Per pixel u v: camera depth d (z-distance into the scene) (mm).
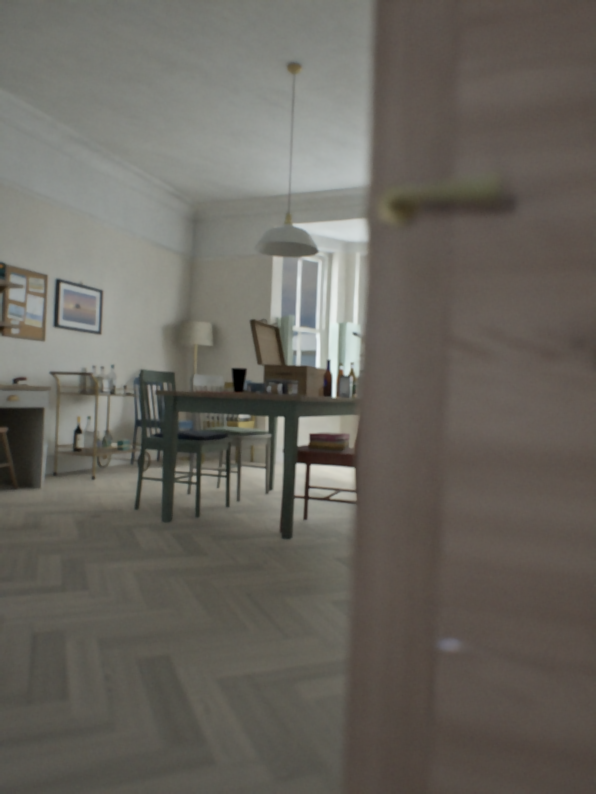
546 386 720
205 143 5182
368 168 801
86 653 1684
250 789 1131
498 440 738
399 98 788
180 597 2173
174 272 6706
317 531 3331
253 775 1173
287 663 1671
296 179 5955
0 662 1608
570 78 717
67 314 5231
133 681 1533
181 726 1335
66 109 4651
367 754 788
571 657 706
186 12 3404
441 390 763
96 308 5561
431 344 768
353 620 798
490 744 735
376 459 791
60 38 3707
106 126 4924
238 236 6793
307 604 2152
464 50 760
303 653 1740
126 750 1238
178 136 5061
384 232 792
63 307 5185
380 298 793
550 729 712
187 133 4996
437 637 761
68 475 5077
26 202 4796
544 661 716
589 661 699
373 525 791
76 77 4165
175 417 3411
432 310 769
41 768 1169
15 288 4513
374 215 797
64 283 5177
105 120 4814
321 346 7242
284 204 6530
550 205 722
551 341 719
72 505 3791
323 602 2180
